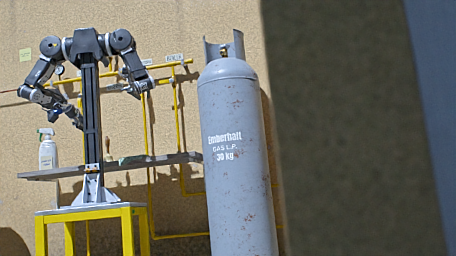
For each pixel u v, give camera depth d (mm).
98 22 2566
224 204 1913
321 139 443
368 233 421
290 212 439
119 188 2391
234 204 1897
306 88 453
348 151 436
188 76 2407
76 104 2516
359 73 445
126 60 1898
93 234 2382
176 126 2323
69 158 2476
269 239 1915
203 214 2279
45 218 1666
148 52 2475
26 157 2530
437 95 855
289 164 446
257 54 2347
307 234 432
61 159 2485
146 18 2508
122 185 2390
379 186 426
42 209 2463
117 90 2478
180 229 2291
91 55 1917
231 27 2399
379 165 428
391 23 446
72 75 2549
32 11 2667
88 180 1816
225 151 1940
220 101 1978
